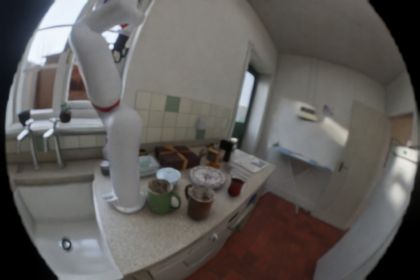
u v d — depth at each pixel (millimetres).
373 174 702
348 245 316
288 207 1696
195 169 626
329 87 1345
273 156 2115
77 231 226
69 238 158
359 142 964
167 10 457
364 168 863
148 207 349
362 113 899
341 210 1061
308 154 1690
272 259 798
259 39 1239
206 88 928
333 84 1283
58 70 237
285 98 1905
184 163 639
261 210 1600
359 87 925
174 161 596
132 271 130
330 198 1267
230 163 870
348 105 1145
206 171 648
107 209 266
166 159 593
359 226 332
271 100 2082
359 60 652
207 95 961
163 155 625
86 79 147
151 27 460
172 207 356
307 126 1688
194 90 853
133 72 514
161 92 680
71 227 216
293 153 1684
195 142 1017
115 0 91
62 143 309
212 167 736
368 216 282
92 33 106
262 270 681
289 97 1855
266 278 581
